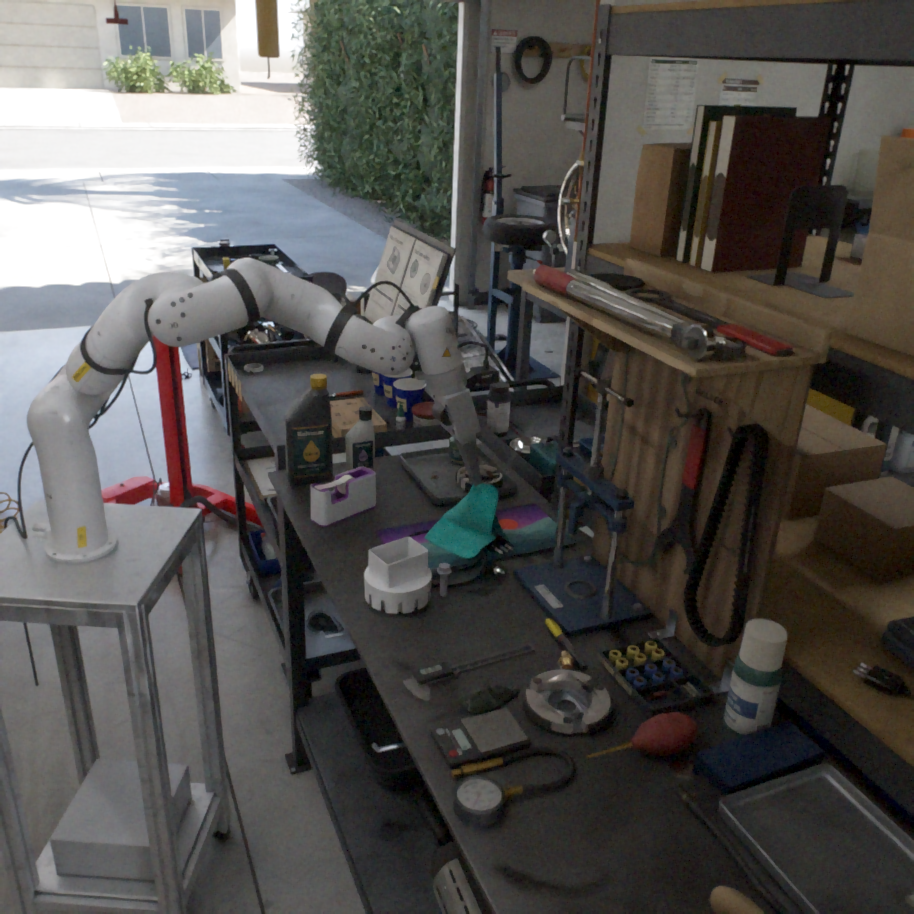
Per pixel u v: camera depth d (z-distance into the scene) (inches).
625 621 60.00
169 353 124.09
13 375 197.42
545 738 49.58
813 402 129.11
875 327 46.86
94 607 58.26
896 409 44.35
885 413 45.00
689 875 41.50
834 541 66.09
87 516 61.94
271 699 101.60
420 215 370.49
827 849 43.04
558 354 226.13
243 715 98.98
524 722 50.72
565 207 149.77
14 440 165.18
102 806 73.93
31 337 223.40
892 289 45.59
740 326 47.06
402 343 57.46
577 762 47.97
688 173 63.06
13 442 164.34
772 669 48.22
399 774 77.62
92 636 111.23
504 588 63.55
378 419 88.54
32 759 91.76
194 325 54.30
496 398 93.20
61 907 70.66
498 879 40.92
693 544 55.68
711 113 60.91
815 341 44.15
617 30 61.77
